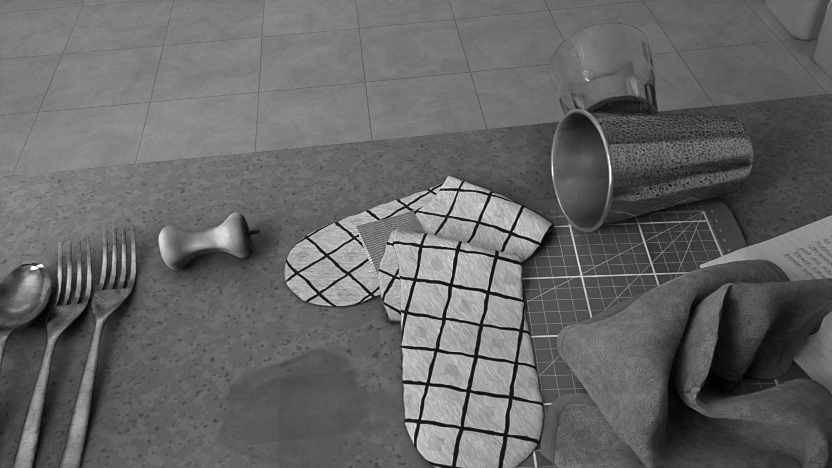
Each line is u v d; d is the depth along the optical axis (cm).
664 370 40.2
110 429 45.1
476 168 60.9
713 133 52.6
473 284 50.4
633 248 53.5
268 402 45.9
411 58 241.2
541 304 50.2
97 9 272.2
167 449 44.0
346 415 45.1
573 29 249.6
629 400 40.7
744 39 240.6
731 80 225.0
